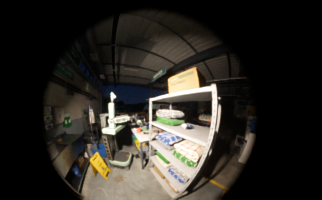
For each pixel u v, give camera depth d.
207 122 2.460
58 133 0.472
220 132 2.782
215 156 1.164
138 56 2.440
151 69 3.600
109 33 0.739
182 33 0.829
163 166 0.889
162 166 0.897
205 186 0.479
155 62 2.848
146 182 0.882
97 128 2.079
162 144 0.953
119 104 46.518
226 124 4.357
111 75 3.653
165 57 2.371
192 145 0.608
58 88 0.418
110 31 0.673
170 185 0.694
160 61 2.749
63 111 0.636
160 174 0.959
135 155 1.781
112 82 4.903
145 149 1.630
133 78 4.919
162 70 1.977
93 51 0.833
